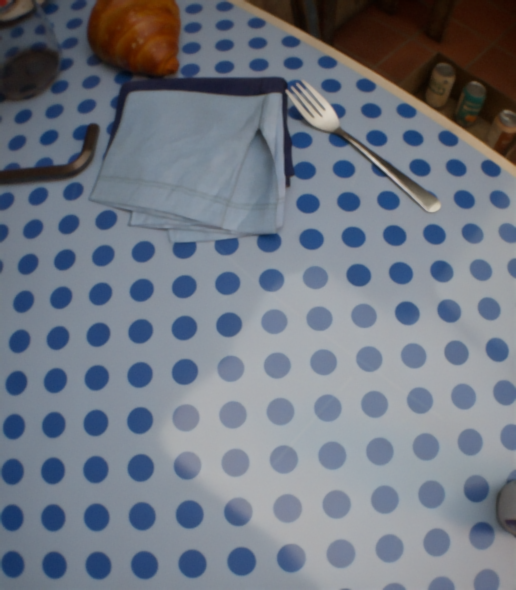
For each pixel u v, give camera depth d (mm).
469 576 301
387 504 314
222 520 308
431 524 311
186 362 337
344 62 422
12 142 389
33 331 340
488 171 390
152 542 303
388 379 337
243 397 331
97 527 304
